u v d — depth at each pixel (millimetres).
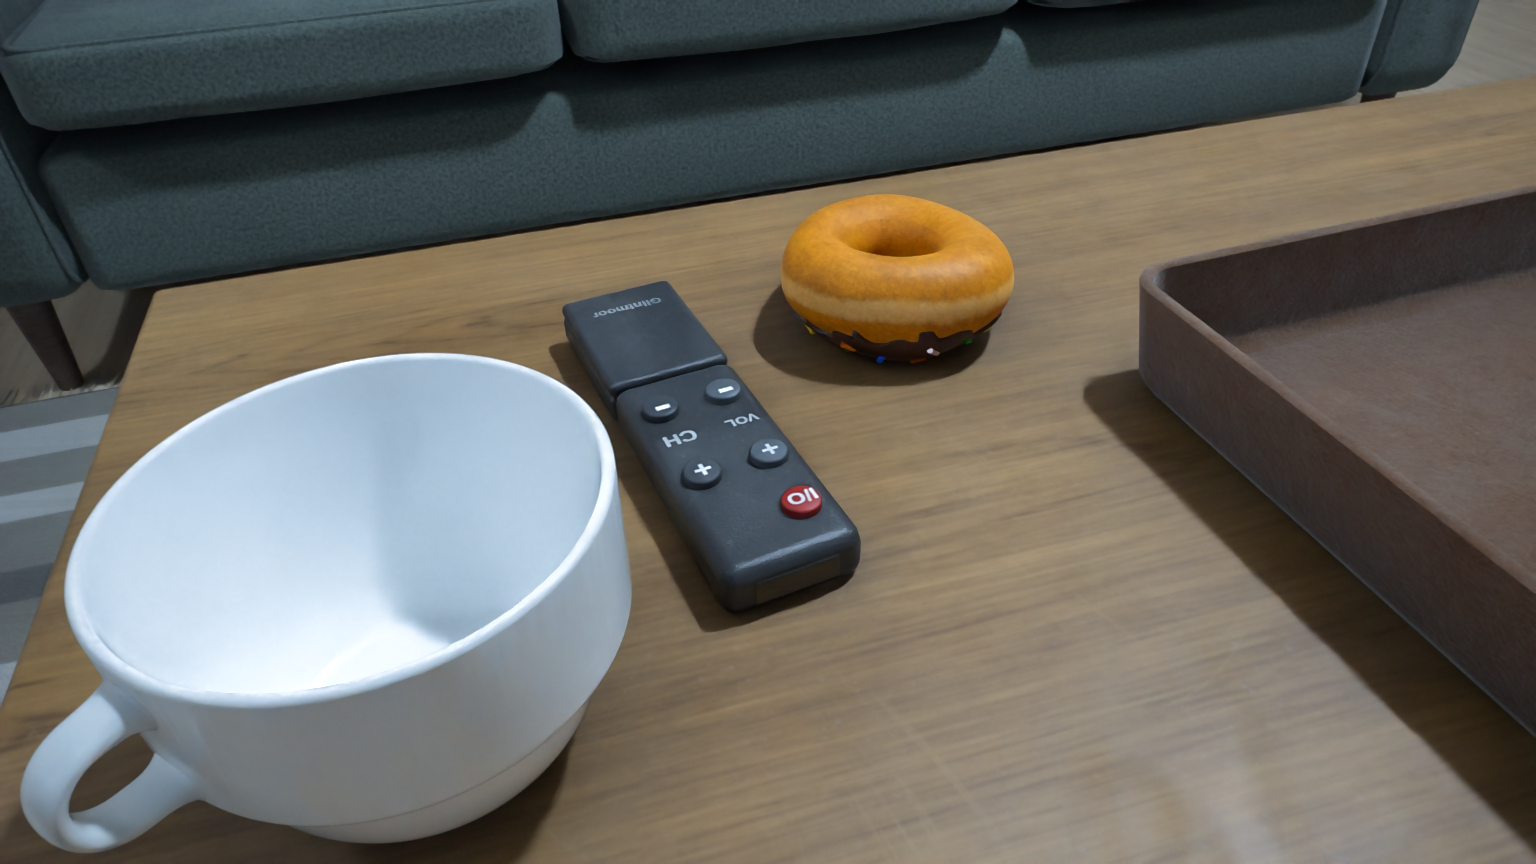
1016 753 271
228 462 269
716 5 1125
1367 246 410
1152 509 345
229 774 206
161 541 252
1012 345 427
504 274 492
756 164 1280
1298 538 331
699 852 252
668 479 339
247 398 270
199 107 1043
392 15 1045
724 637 307
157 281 1162
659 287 438
